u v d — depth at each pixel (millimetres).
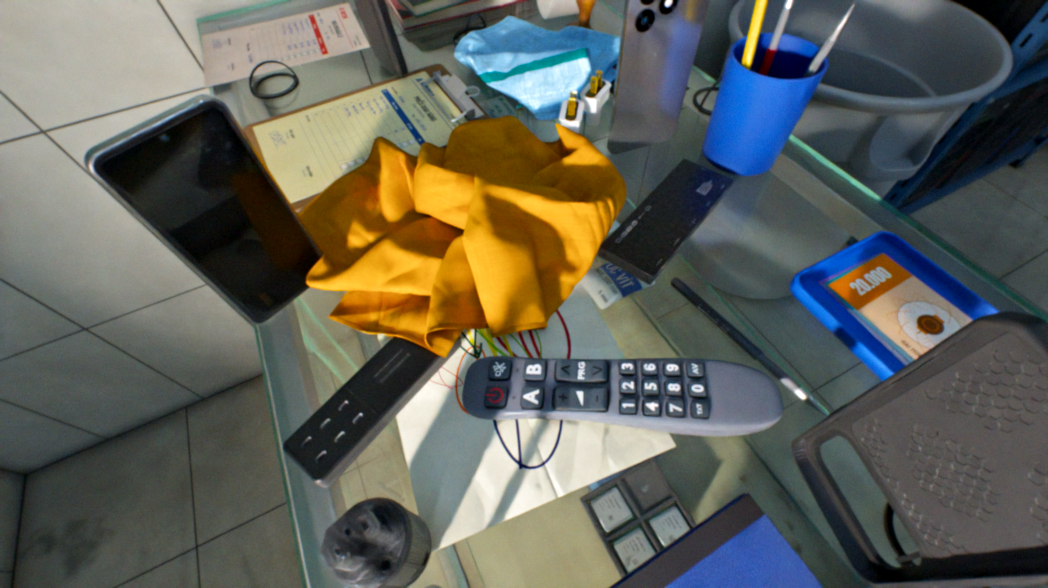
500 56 518
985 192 1649
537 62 483
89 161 224
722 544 247
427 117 502
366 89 539
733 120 396
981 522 183
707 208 397
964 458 185
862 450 238
